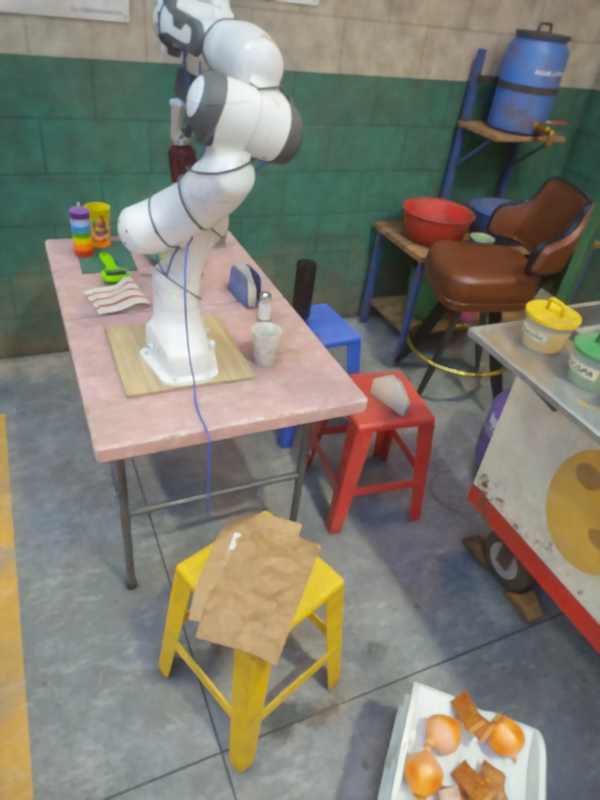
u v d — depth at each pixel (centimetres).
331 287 311.6
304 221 281.8
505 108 263.1
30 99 208.5
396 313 308.6
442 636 175.2
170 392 137.5
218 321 164.5
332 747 146.8
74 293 169.9
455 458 241.4
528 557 167.2
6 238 232.4
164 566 184.3
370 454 237.5
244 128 101.4
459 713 129.5
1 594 170.1
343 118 259.3
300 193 272.3
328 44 238.3
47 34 199.5
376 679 162.2
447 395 277.6
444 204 289.5
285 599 127.3
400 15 243.1
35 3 193.0
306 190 272.6
